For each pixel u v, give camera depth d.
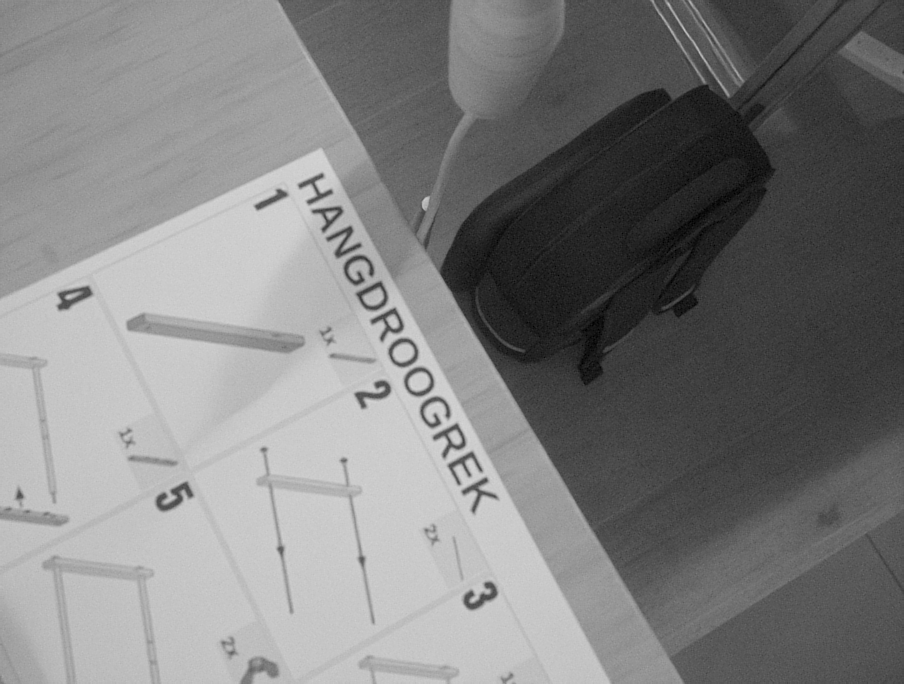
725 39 1.042
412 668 0.261
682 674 1.143
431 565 0.266
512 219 0.961
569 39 1.269
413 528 0.267
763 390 1.206
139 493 0.264
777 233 1.242
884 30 1.298
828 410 1.207
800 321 1.224
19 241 0.274
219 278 0.276
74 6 0.287
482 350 0.278
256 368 0.272
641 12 1.282
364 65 1.246
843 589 1.171
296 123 0.285
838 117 1.274
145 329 0.272
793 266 1.236
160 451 0.267
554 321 0.932
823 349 1.220
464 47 0.249
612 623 0.267
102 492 0.264
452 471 0.271
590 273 0.846
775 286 1.230
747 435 1.196
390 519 0.267
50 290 0.272
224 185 0.281
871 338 1.226
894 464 1.201
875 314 1.232
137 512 0.263
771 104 0.971
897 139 1.273
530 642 0.264
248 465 0.267
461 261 1.018
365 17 1.257
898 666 1.160
